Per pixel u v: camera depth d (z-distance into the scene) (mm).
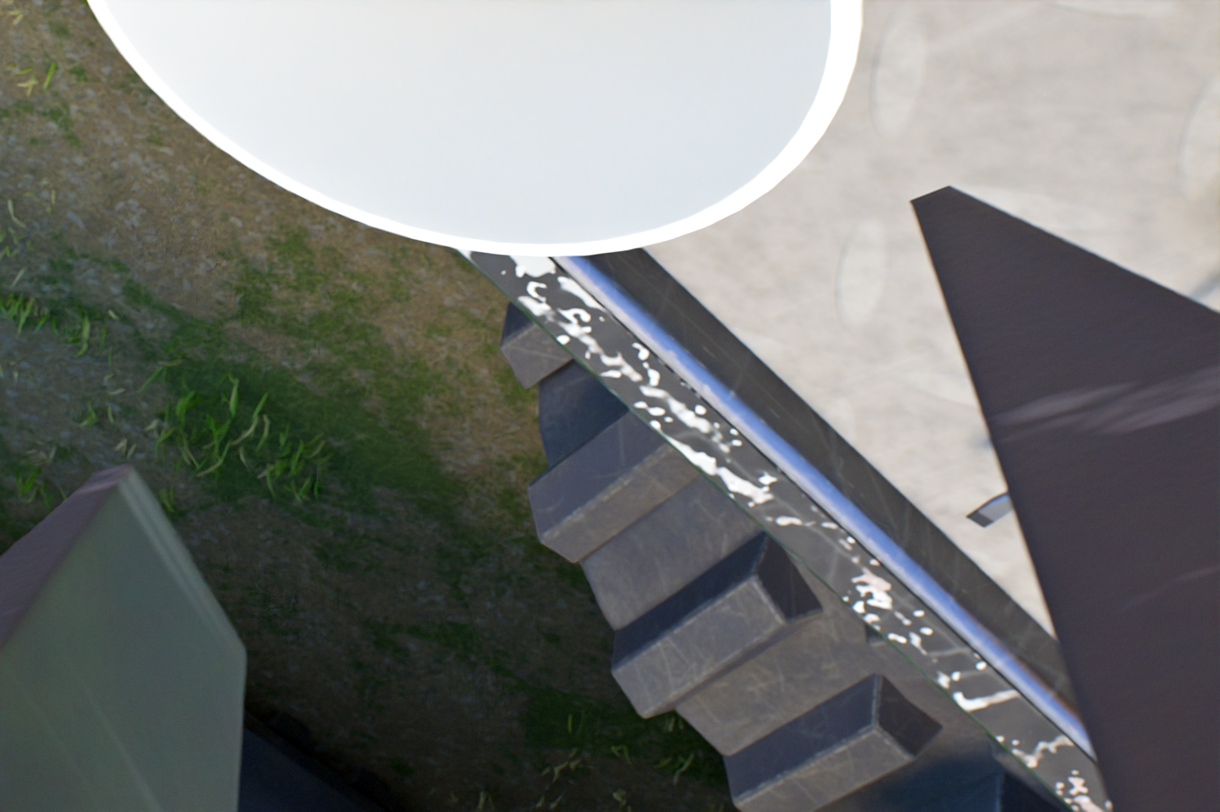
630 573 1532
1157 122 411
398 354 2127
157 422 2282
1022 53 409
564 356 1556
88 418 2305
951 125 424
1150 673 67
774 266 458
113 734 105
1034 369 85
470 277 2037
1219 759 62
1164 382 80
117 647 106
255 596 2434
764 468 477
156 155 2039
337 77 313
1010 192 430
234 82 306
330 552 2350
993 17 405
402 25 318
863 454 487
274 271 2098
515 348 1565
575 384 1556
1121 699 66
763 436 473
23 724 99
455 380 2130
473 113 313
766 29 297
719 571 1482
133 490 111
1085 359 84
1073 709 507
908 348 463
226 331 2169
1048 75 410
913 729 1475
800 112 278
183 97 301
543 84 314
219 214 2068
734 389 470
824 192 442
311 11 314
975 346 88
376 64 315
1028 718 508
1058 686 506
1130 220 427
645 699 1528
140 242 2119
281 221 2053
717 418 471
